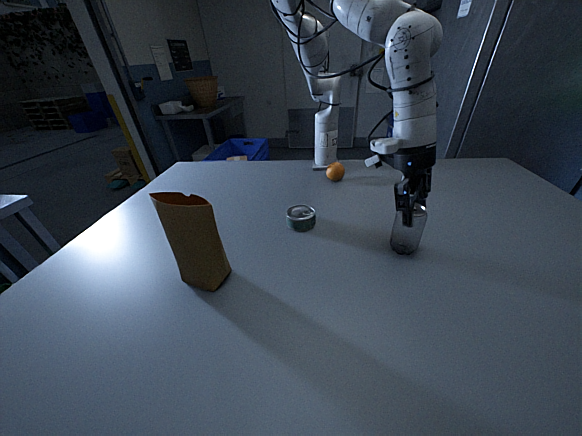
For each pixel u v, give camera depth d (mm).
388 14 397
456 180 862
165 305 491
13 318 487
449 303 456
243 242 644
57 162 4128
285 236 654
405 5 399
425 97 401
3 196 995
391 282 505
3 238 1319
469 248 574
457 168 943
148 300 504
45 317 484
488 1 1043
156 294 516
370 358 384
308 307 467
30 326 469
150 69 2387
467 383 348
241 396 351
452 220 669
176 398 354
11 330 464
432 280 503
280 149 3997
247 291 508
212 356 401
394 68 398
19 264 1410
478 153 1344
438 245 589
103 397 360
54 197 2989
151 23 2372
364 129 3691
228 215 759
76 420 339
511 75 1124
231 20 3165
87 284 552
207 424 326
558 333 398
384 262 553
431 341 400
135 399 356
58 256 641
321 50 656
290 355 395
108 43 1871
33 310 500
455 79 1299
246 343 416
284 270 551
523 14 1003
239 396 351
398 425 314
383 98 3409
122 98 2099
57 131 6251
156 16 2433
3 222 2556
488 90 1171
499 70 1121
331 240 629
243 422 326
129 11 2117
